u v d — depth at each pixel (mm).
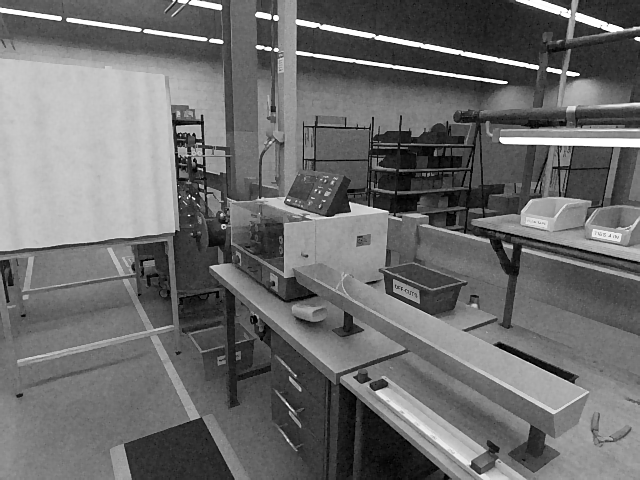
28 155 2069
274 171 10680
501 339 1399
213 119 9554
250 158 4123
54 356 2375
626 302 1372
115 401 2297
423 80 12831
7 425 2093
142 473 1802
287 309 1608
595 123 1175
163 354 2797
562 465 859
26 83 2006
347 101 11410
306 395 1441
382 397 1052
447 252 1988
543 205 1253
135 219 2421
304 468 1859
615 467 856
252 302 1670
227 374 2238
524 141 982
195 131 9396
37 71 2027
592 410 1037
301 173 1957
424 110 13020
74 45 7850
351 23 11035
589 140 859
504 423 983
